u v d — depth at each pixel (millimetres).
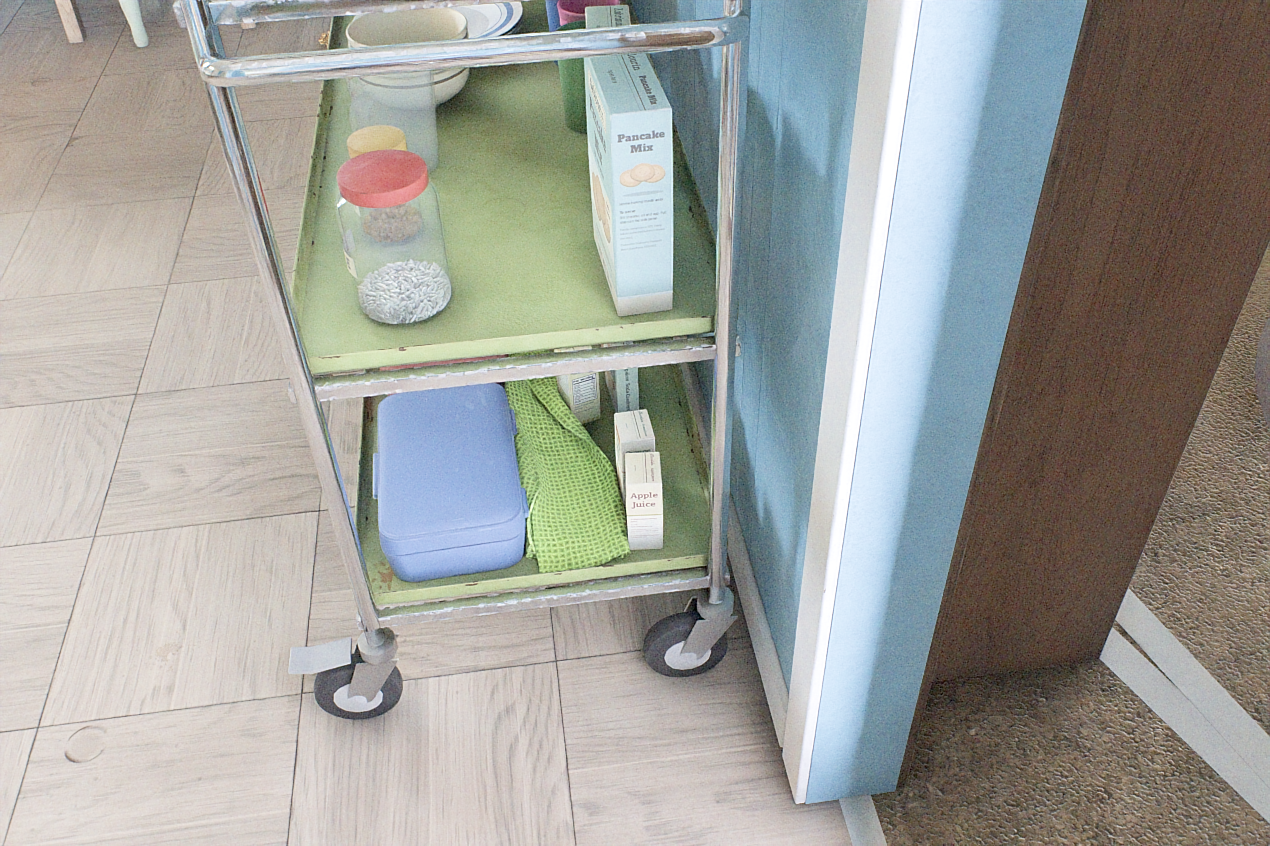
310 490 1612
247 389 1785
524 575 1231
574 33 760
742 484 1401
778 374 1130
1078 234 935
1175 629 1391
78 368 1836
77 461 1671
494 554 1235
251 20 788
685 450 1398
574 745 1293
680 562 1249
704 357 1043
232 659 1396
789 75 960
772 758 1273
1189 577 1451
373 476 1287
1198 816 1208
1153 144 887
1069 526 1185
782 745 1278
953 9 653
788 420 1108
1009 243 769
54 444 1700
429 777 1267
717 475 1139
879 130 709
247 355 1850
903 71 674
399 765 1279
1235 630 1387
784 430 1131
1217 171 912
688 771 1264
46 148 2402
